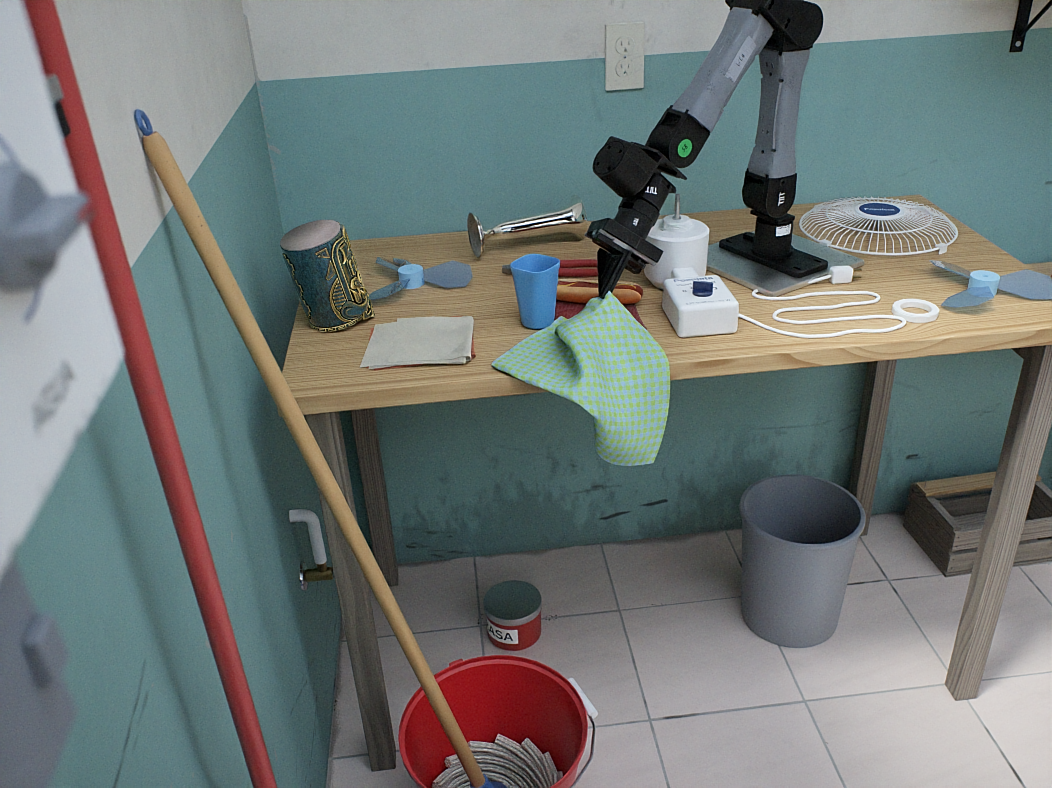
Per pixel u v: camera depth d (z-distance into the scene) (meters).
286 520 1.555
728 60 1.366
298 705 1.512
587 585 2.116
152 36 1.051
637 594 2.083
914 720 1.756
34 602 0.646
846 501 1.911
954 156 1.860
